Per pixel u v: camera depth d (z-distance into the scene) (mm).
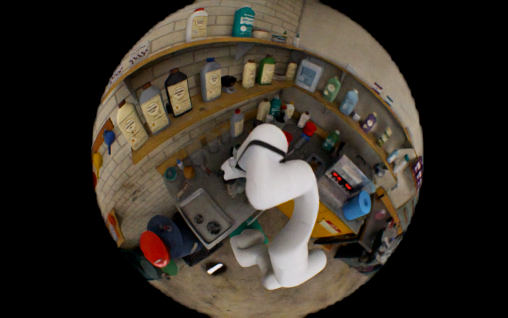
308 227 203
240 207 687
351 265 828
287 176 198
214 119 850
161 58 268
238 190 476
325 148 1054
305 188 219
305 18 431
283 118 953
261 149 204
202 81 442
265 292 785
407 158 327
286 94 1194
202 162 818
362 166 650
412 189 314
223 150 901
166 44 225
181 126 429
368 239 529
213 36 362
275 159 212
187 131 721
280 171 199
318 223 1012
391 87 322
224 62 552
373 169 788
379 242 394
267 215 1486
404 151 425
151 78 303
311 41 612
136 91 274
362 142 827
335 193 811
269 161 199
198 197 672
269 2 241
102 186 198
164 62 298
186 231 756
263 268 314
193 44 216
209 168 801
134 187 523
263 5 266
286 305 574
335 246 1219
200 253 1031
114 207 327
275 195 181
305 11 348
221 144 930
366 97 593
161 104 328
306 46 683
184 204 623
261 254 382
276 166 203
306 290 764
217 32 351
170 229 608
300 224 222
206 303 464
